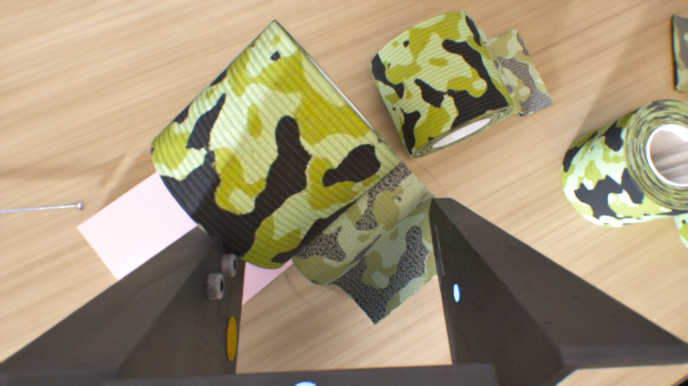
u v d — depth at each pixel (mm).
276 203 129
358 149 127
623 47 301
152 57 257
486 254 109
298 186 128
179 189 128
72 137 243
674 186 230
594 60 296
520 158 277
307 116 122
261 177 125
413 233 182
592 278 269
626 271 273
